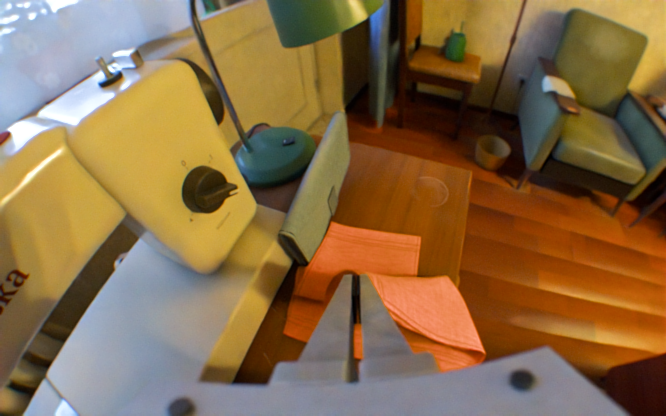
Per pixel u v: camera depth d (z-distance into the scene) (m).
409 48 1.758
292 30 0.250
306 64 1.424
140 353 0.169
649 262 1.185
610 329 0.955
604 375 0.831
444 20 1.536
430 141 1.685
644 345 0.897
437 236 0.356
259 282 0.240
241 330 0.221
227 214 0.219
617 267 1.161
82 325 0.170
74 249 0.100
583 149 1.102
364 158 0.446
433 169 0.439
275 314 0.275
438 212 0.382
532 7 1.301
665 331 0.931
